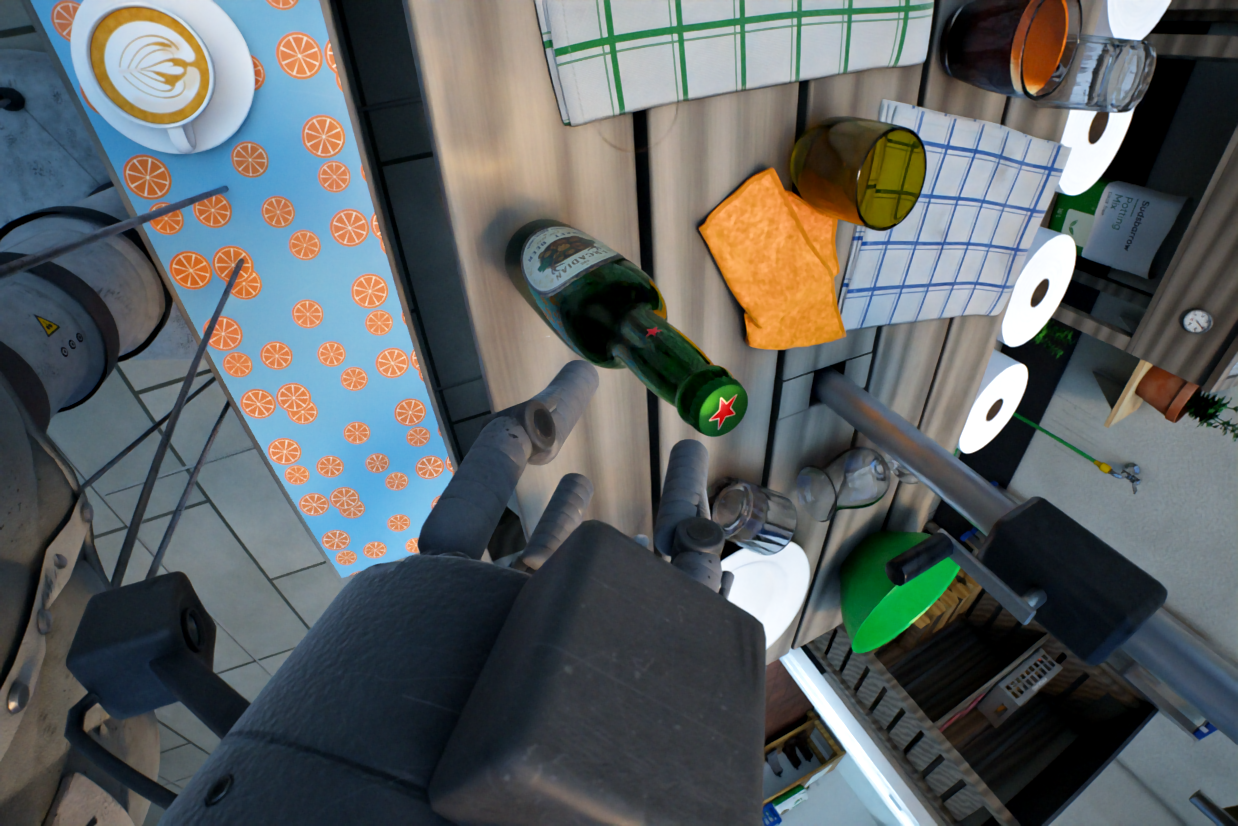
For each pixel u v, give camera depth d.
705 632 0.064
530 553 0.169
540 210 0.346
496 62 0.283
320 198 0.514
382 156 0.872
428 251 1.004
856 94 0.391
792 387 0.553
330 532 0.745
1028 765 2.113
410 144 0.881
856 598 0.776
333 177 0.508
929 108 0.428
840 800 3.825
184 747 1.434
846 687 2.506
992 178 0.502
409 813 0.051
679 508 0.155
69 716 0.088
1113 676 2.017
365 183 0.526
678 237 0.401
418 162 0.905
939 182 0.474
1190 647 0.277
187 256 0.482
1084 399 1.895
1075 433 1.968
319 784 0.052
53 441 0.855
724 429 0.201
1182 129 1.330
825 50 0.354
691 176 0.377
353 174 0.515
